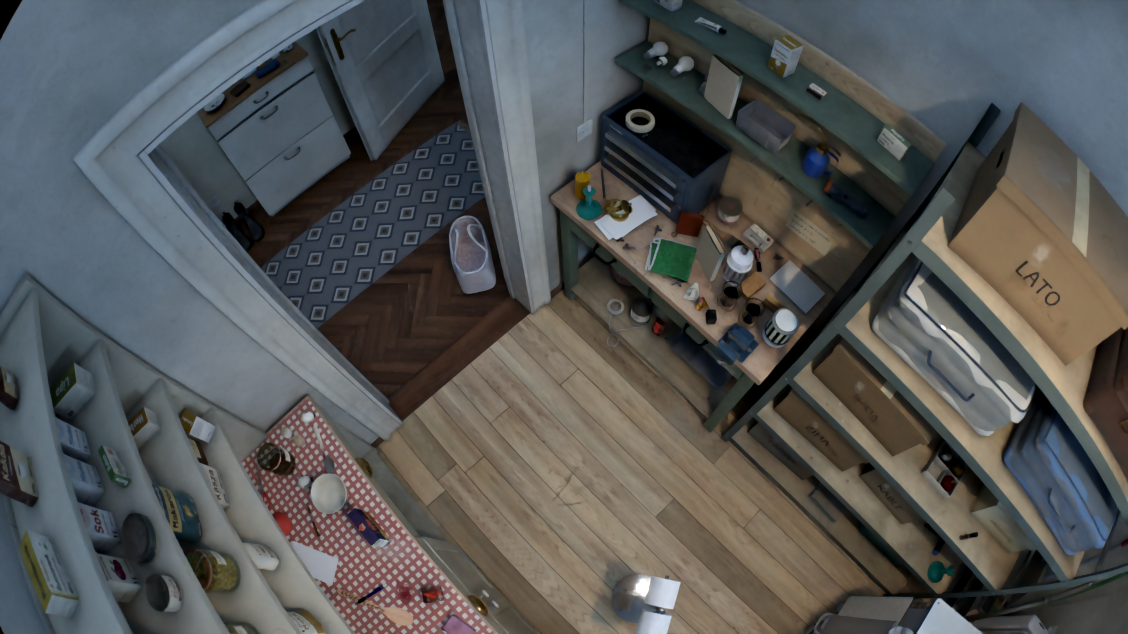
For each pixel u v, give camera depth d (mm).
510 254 2539
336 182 3408
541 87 1718
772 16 1415
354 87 2904
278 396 1803
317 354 1799
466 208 3277
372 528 1594
